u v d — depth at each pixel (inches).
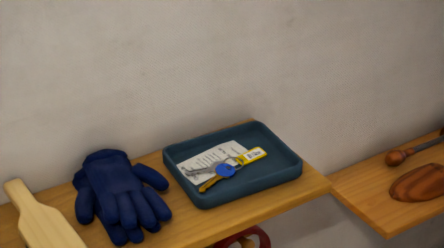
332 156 45.14
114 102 32.83
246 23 34.93
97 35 30.41
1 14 27.51
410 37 43.18
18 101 29.93
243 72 36.60
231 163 34.57
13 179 31.49
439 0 42.86
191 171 33.68
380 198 43.70
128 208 29.37
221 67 35.53
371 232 53.20
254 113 38.75
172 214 31.52
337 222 49.71
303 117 41.38
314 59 39.23
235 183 33.19
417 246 58.78
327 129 43.33
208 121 37.03
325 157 44.76
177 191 32.97
